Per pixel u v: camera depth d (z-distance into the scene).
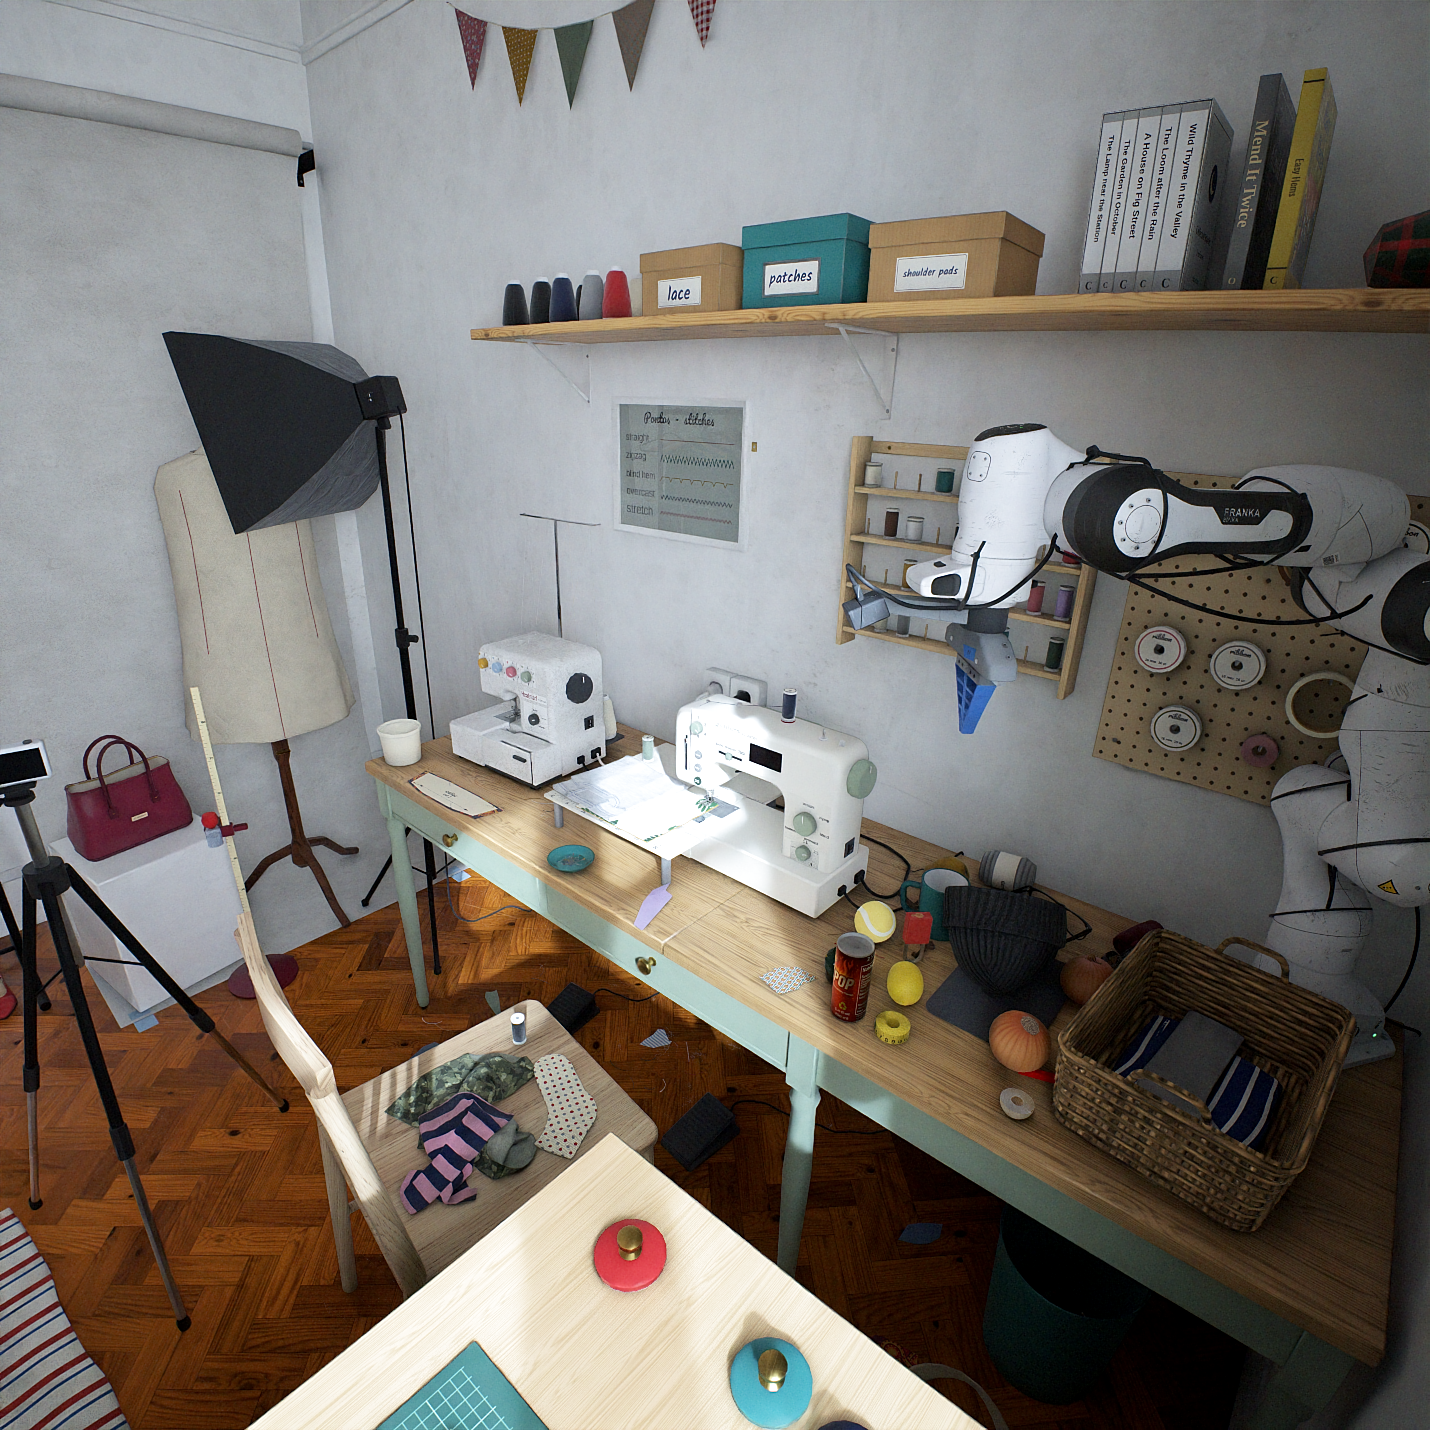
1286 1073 1.032
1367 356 0.983
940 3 1.189
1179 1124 0.833
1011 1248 1.429
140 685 2.465
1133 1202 0.866
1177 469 1.168
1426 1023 1.105
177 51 2.104
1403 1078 1.121
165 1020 2.072
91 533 2.257
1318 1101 0.839
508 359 2.098
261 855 2.773
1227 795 1.245
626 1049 2.047
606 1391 0.561
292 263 2.446
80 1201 1.575
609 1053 2.033
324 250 2.560
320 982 2.240
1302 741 1.140
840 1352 0.589
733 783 1.663
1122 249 0.985
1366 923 0.999
